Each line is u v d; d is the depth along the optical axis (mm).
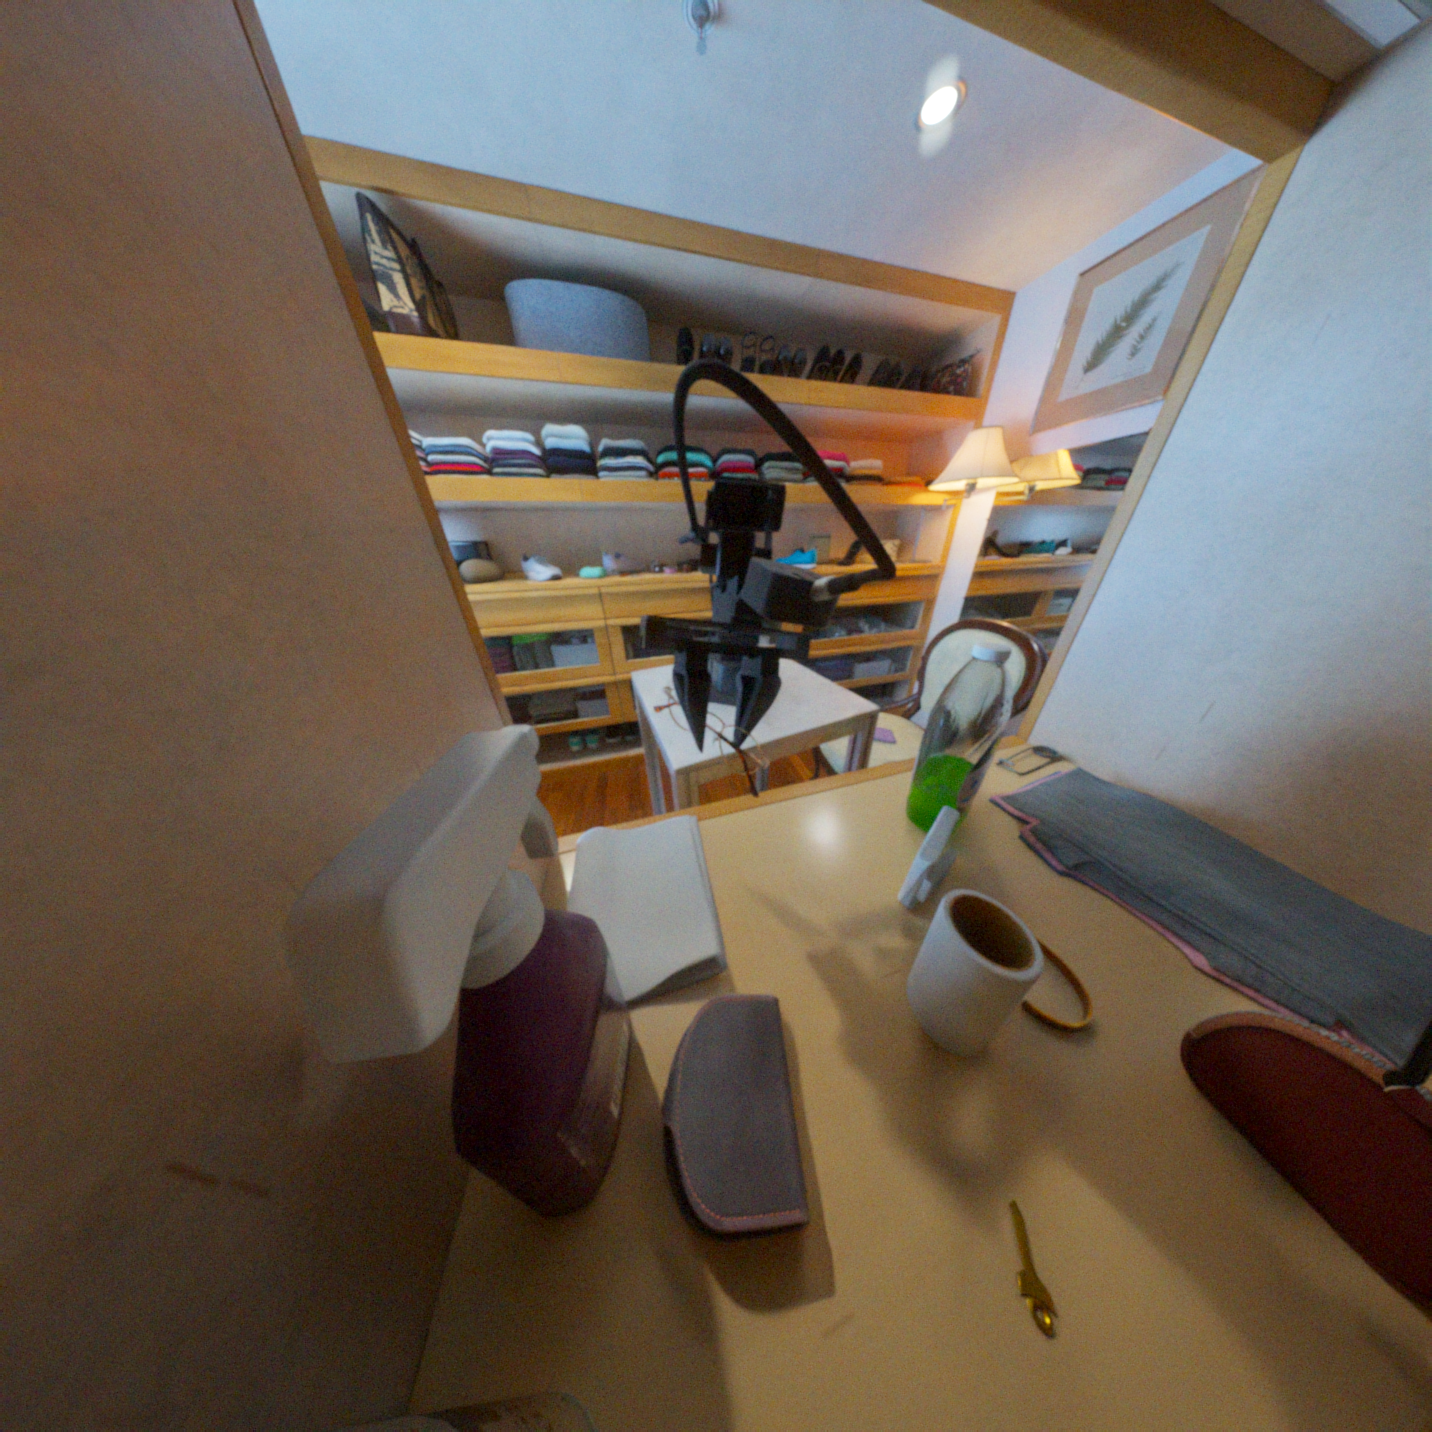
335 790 127
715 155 886
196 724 91
